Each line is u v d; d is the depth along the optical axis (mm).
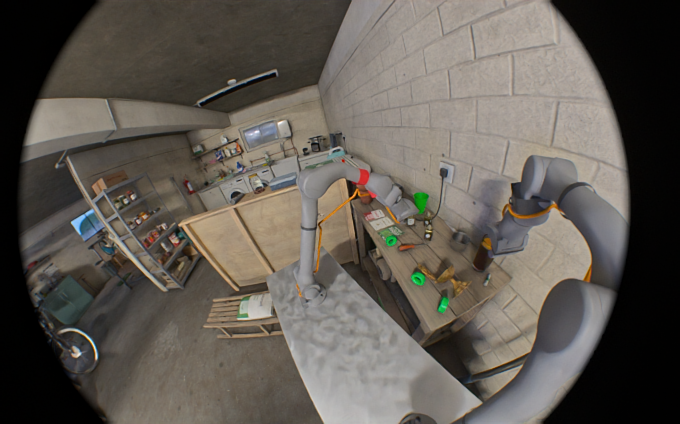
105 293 1688
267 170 3010
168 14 324
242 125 2998
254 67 1377
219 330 1140
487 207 434
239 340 1050
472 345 518
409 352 316
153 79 730
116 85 504
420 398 209
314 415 546
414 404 202
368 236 1433
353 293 536
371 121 1211
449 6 235
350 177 410
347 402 246
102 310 1281
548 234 219
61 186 791
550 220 212
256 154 3353
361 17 667
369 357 336
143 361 754
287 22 786
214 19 519
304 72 1992
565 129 131
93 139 526
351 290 549
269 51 1146
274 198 1149
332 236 1396
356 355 350
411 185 944
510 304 340
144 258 1467
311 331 442
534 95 173
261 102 2841
